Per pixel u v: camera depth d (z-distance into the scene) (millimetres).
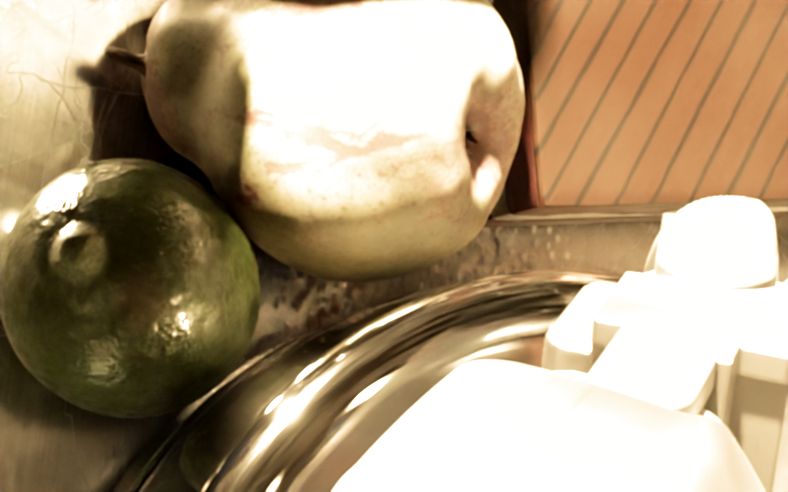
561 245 541
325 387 422
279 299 507
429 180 451
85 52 492
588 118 499
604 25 504
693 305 238
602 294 250
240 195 456
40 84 487
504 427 194
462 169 457
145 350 436
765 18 524
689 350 224
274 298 506
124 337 433
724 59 518
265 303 505
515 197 503
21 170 483
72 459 481
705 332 230
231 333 450
